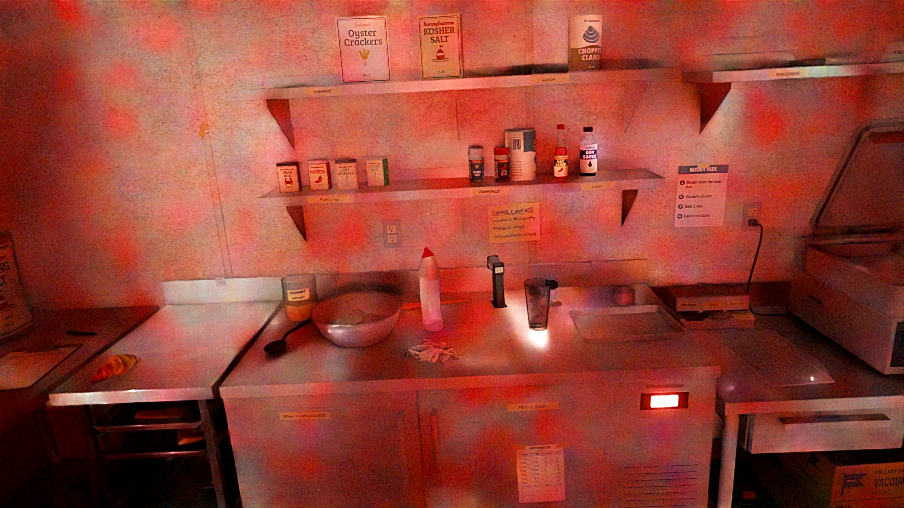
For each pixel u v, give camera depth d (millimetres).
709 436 1746
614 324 1962
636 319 1993
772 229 2292
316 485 1789
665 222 2287
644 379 1674
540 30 2097
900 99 2140
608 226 2293
